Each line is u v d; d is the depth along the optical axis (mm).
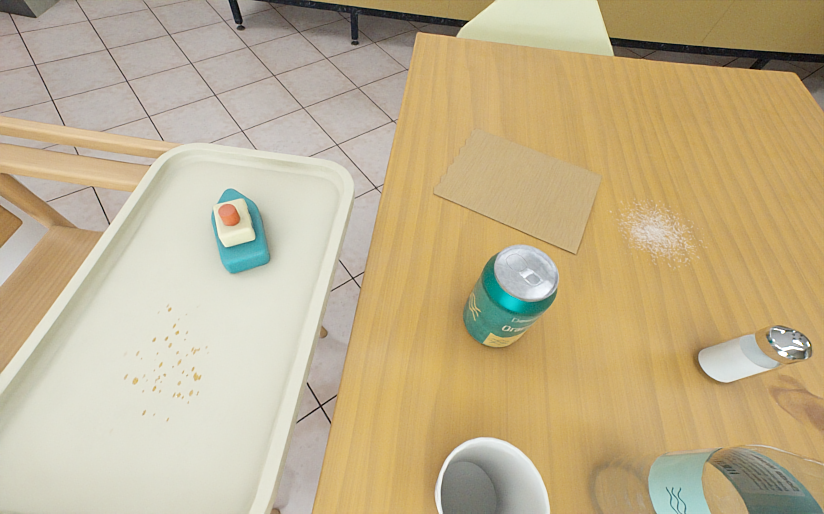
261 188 475
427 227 475
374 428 349
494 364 387
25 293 588
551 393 375
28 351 340
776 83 680
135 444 319
